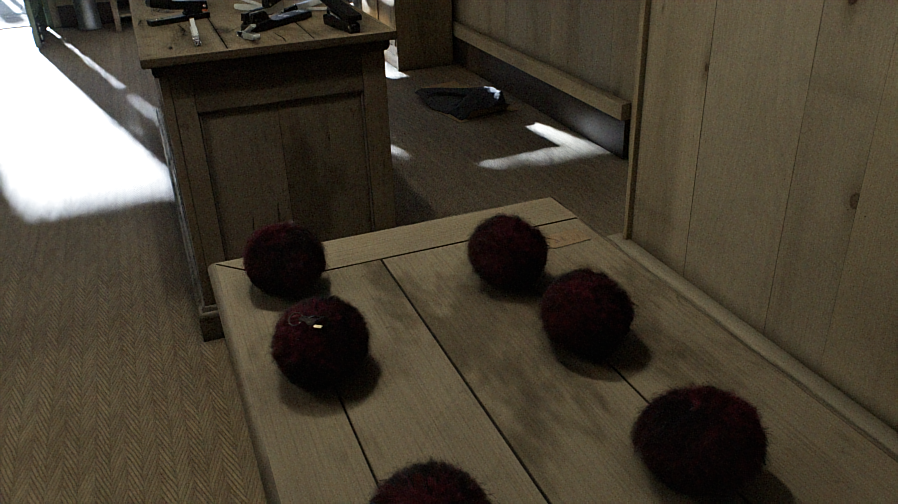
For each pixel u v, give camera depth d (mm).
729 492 781
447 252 1294
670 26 2057
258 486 1935
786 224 1807
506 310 1128
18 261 3063
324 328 940
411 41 5385
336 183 2493
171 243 3159
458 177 3681
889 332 1595
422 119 4477
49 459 2047
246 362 1035
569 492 810
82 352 2485
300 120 2362
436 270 1241
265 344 1071
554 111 4370
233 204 2396
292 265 1135
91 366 2415
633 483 818
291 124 2357
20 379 2367
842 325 1709
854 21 1527
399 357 1033
